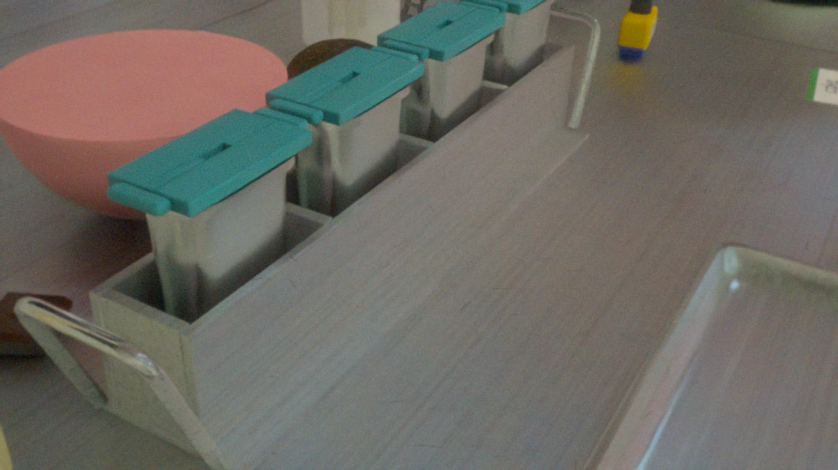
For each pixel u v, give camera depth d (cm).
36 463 33.3
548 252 46.9
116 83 45.5
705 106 64.0
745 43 75.7
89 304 41.7
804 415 36.8
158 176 30.8
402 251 43.2
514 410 36.6
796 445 35.3
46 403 36.0
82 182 41.8
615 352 40.0
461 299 43.1
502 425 35.9
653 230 49.1
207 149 32.6
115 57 48.5
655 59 71.7
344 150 37.9
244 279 34.0
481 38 45.3
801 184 54.3
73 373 33.5
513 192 51.4
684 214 50.8
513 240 47.8
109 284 32.9
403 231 42.6
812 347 40.7
